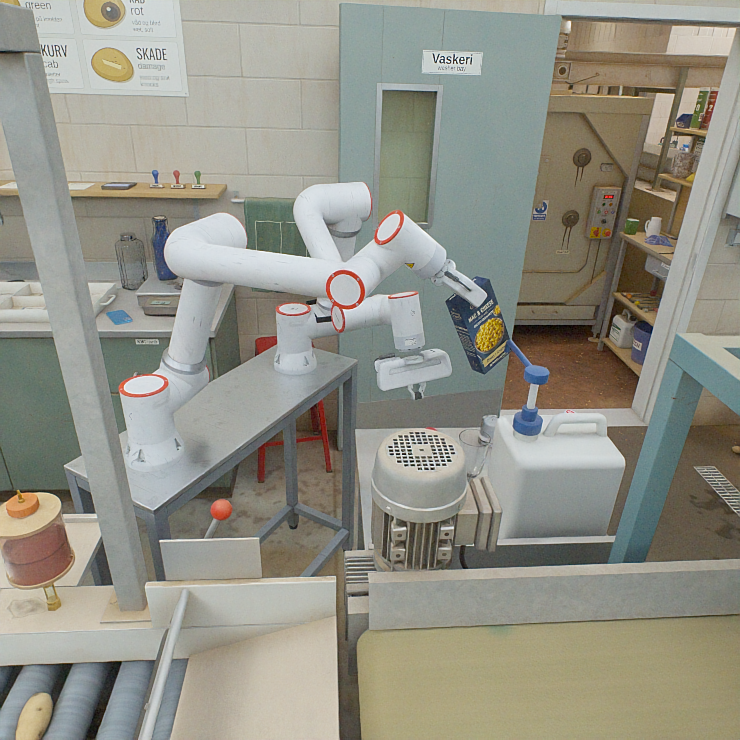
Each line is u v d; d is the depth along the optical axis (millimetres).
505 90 2469
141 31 2362
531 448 1178
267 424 1673
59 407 2427
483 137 2538
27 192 631
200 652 944
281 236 2682
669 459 888
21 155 614
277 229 2662
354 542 2526
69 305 693
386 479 817
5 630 900
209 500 2744
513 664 816
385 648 836
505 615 868
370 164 2474
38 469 2561
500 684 789
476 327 1316
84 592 970
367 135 2417
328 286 1110
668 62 4053
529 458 1150
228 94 2491
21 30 565
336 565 2405
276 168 2642
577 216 4127
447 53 2347
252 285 1180
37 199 635
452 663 815
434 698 769
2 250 2730
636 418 3517
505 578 860
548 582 865
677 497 2863
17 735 831
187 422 1671
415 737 724
